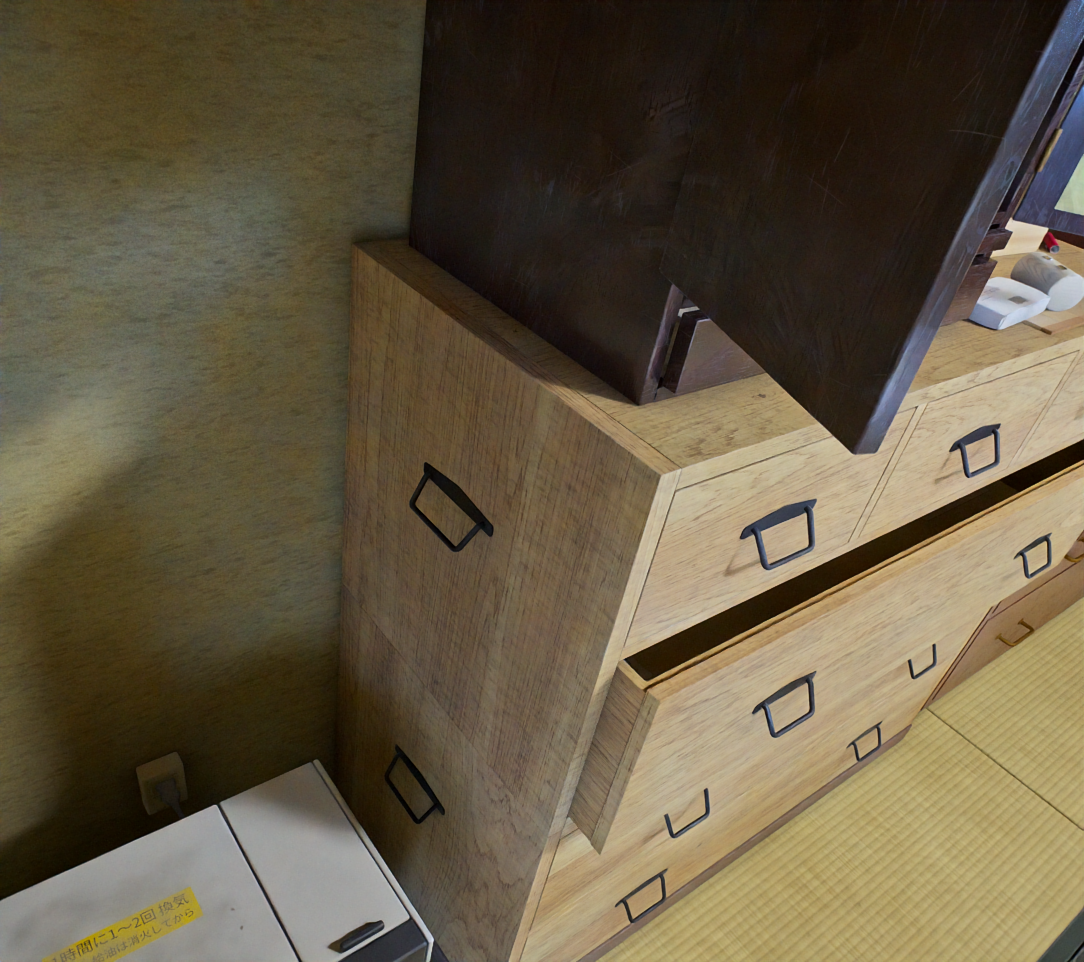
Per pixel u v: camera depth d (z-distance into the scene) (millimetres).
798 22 443
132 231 746
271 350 897
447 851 1124
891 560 936
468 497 823
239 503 991
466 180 772
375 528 1016
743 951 1368
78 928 820
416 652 1023
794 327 464
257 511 1014
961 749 1785
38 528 859
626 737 768
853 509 859
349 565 1115
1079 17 311
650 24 566
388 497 964
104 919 830
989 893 1520
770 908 1435
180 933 830
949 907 1486
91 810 1146
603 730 794
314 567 1126
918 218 378
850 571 1135
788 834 1556
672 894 1375
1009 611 1683
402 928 865
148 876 869
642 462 614
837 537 878
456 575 887
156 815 1233
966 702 1899
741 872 1480
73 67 652
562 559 728
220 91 722
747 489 694
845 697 1079
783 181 464
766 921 1415
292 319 891
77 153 687
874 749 1547
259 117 753
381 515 993
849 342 425
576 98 637
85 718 1044
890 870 1527
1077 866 1593
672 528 657
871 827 1595
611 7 588
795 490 750
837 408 436
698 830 1240
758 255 489
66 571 907
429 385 822
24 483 823
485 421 762
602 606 701
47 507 851
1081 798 1726
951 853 1575
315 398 967
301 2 719
